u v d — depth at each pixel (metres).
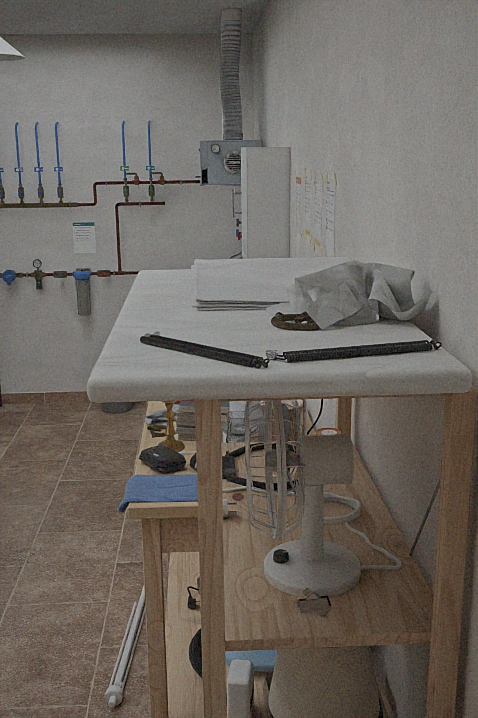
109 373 1.028
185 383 1.010
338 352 1.081
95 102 5.167
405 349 1.107
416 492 1.434
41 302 5.495
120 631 2.979
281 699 1.350
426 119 1.314
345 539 1.479
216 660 1.148
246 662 1.647
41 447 4.829
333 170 2.224
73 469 4.491
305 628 1.208
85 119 5.192
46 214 5.339
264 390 1.017
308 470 1.275
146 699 2.609
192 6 4.105
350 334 1.224
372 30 1.696
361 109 1.828
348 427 1.978
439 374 1.025
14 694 2.641
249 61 5.149
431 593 1.297
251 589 1.316
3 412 5.483
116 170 5.287
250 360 1.044
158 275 1.816
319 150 2.470
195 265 1.798
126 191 5.214
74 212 5.345
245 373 1.021
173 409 2.767
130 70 5.127
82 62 5.099
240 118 4.329
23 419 5.335
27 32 4.941
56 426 5.192
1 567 3.446
